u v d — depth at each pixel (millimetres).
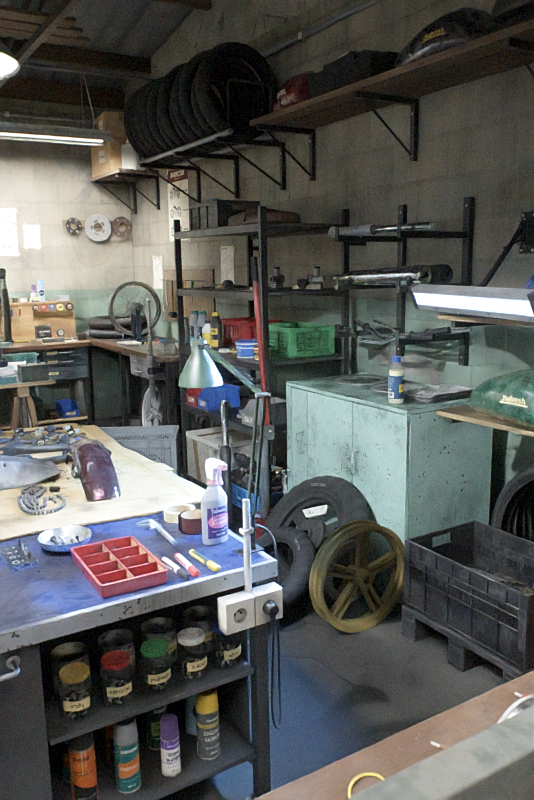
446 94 3420
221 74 4823
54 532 2077
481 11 2917
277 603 1879
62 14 4267
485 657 2536
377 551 3228
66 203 6726
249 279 4913
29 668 1624
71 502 2384
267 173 4853
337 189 4219
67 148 6652
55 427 3420
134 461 2872
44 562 1930
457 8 3304
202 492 2502
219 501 2010
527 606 2360
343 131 4110
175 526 2180
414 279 3166
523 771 487
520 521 3143
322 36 4174
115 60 6142
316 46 4233
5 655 1590
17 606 1681
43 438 3257
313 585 2865
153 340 6357
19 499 2373
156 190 6393
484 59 2895
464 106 3335
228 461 4117
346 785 891
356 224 4106
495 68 3034
